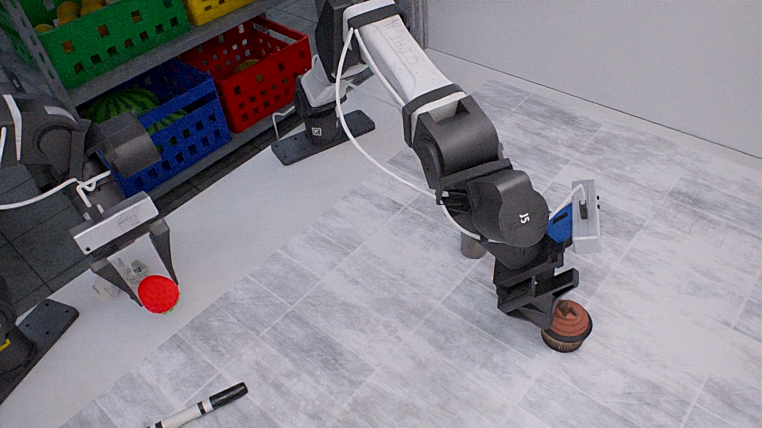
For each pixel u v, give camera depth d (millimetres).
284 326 809
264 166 1071
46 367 792
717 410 672
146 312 847
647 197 933
